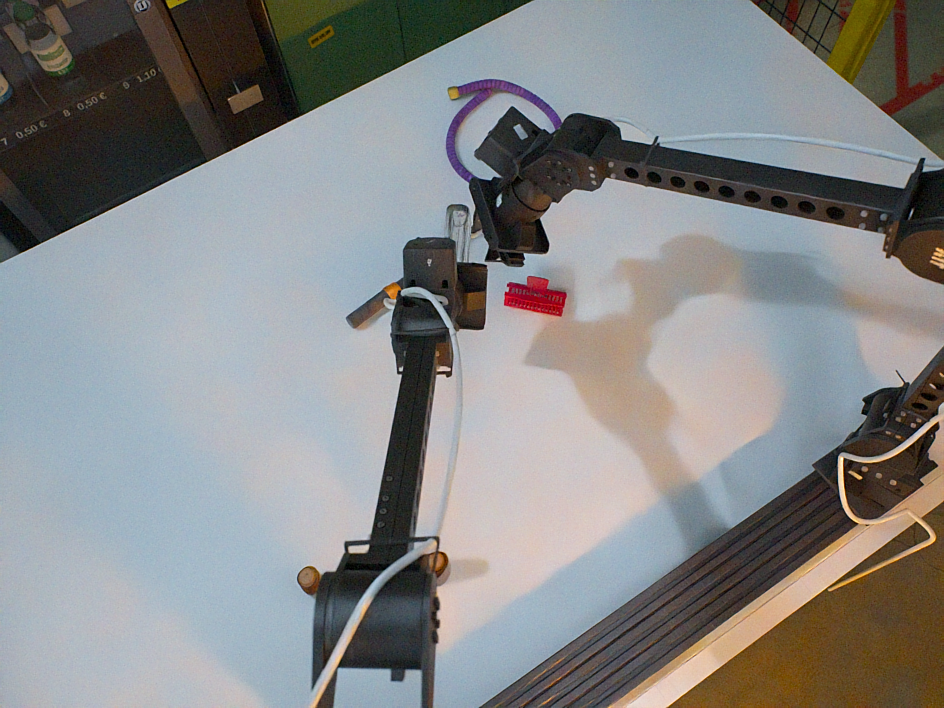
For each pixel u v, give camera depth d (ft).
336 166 4.939
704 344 4.288
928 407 3.070
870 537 3.809
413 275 3.067
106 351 4.427
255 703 3.591
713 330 4.323
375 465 4.064
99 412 4.263
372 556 2.022
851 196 2.470
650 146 2.838
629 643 3.556
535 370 4.262
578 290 4.471
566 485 3.974
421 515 3.938
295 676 3.633
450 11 6.349
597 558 3.809
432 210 4.759
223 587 3.825
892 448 3.267
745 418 4.091
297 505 3.988
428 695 1.820
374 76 6.412
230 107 5.442
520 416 4.149
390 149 4.981
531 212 3.286
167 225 4.793
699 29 5.320
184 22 4.921
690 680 3.564
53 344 4.461
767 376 4.189
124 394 4.304
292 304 4.510
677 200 4.714
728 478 3.955
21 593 3.856
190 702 3.605
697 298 4.415
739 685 6.121
